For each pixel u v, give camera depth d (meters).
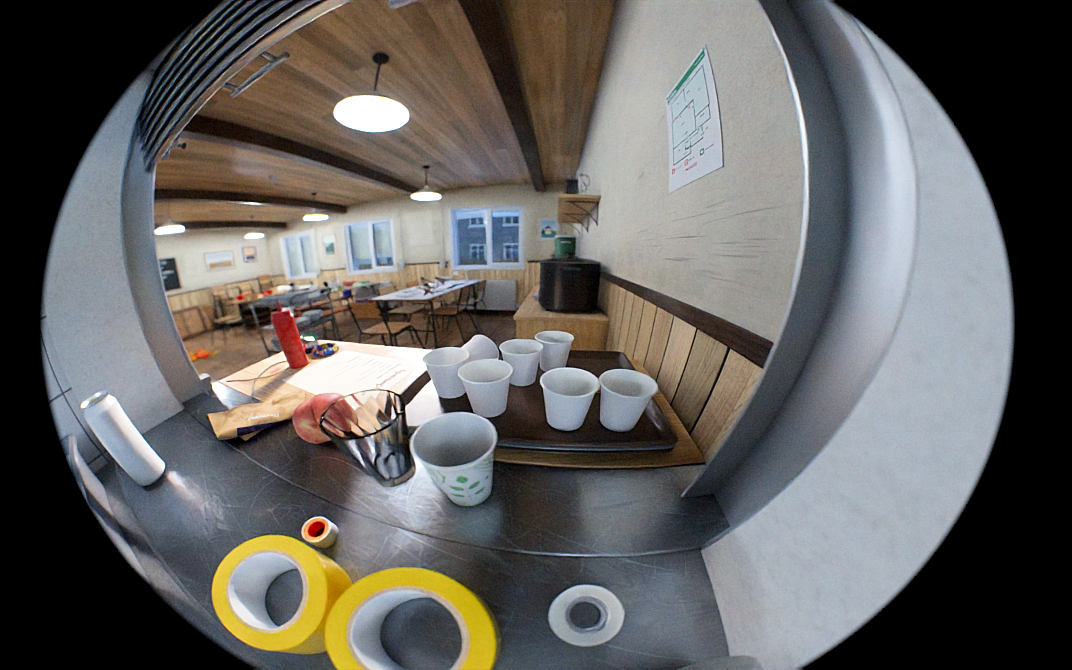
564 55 0.760
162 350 0.223
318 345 0.597
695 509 0.185
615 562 0.142
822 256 0.100
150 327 0.197
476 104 1.267
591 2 0.370
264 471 0.194
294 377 0.440
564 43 0.664
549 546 0.165
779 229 0.191
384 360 0.561
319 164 1.607
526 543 0.168
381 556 0.137
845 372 0.093
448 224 3.796
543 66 0.865
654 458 0.270
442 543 0.162
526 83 1.037
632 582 0.120
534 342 0.456
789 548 0.062
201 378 0.297
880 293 0.069
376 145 1.709
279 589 0.067
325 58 0.516
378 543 0.150
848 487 0.050
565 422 0.300
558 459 0.282
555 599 0.107
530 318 1.141
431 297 2.376
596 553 0.154
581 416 0.300
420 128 1.536
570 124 1.575
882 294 0.068
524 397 0.395
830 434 0.074
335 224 3.979
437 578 0.104
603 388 0.297
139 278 0.163
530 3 0.399
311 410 0.253
